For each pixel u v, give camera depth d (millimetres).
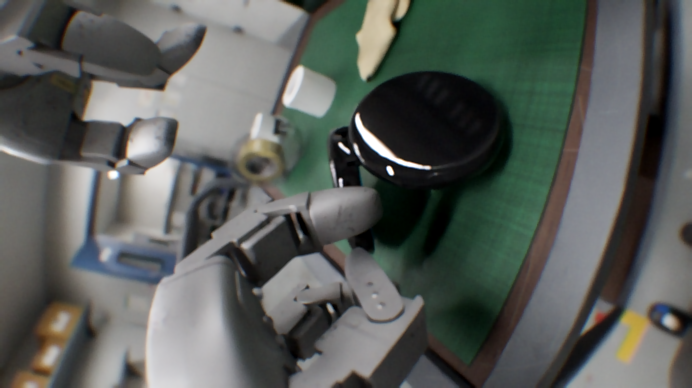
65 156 115
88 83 123
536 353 99
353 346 84
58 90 99
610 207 87
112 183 4842
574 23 112
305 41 587
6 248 1517
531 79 135
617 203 85
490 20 165
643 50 77
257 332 82
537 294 107
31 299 1968
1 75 68
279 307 151
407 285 187
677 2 365
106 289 2722
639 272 430
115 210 5478
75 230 2425
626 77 84
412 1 255
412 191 204
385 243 217
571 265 97
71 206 2359
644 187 457
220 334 67
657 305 472
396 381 87
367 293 106
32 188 1874
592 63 104
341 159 163
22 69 68
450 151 135
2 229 1446
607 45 92
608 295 484
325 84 356
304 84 341
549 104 124
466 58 181
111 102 2367
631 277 443
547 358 94
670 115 406
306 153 398
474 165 129
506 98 149
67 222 2360
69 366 1742
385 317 92
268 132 509
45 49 64
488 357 125
